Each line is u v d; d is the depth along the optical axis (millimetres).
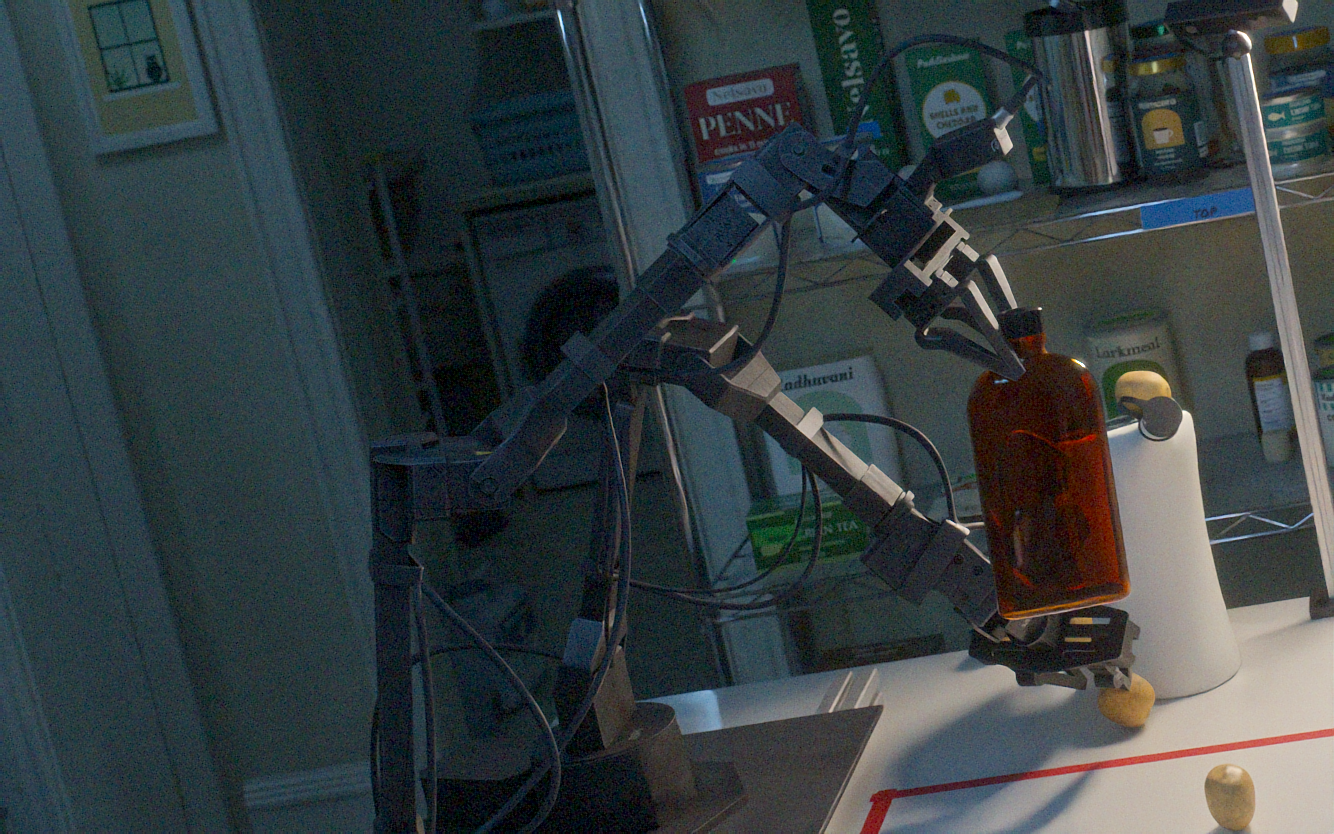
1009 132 3124
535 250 7420
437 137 8000
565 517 7201
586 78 2791
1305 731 2202
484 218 7359
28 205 4632
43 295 4679
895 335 3183
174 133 4583
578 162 7397
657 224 3161
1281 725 2226
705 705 2566
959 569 2079
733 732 2335
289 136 4587
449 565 5777
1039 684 2217
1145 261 3142
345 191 5576
